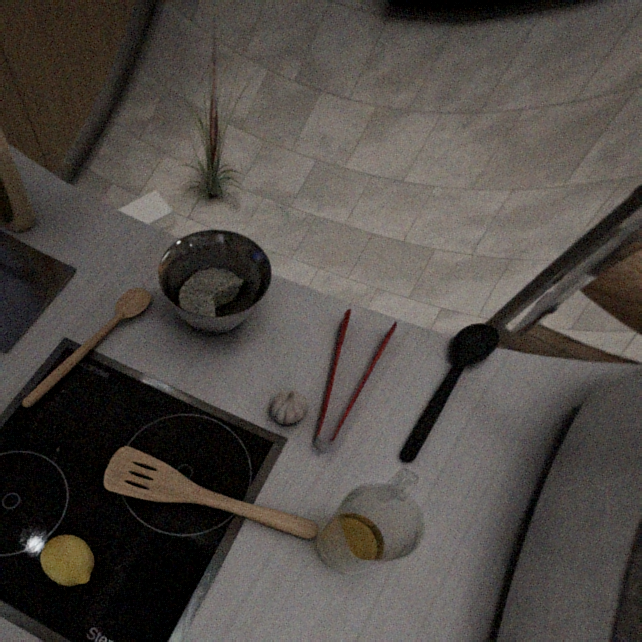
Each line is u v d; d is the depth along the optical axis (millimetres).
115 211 776
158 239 753
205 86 2355
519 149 2109
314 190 2143
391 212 2073
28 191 786
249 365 653
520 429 605
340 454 595
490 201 2045
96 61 2101
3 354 664
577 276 1208
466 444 598
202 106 2323
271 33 2416
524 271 1909
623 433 508
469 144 2150
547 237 1954
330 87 2318
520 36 2265
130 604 518
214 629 509
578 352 1406
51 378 627
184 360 658
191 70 2379
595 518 462
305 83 2335
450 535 550
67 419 617
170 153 2240
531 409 616
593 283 442
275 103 2315
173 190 2163
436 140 2177
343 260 1987
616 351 1748
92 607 517
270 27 2424
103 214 773
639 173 1998
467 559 538
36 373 647
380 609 516
